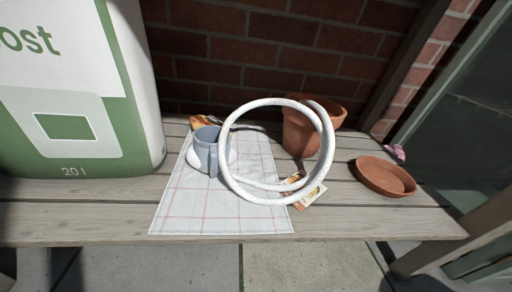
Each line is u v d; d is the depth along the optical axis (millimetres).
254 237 314
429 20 497
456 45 602
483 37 520
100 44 233
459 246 398
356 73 634
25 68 235
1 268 433
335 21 533
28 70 237
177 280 461
